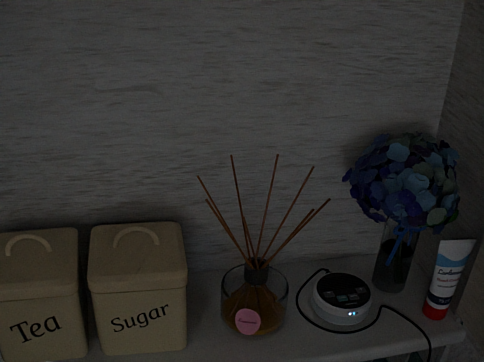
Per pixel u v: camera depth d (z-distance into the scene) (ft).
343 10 2.089
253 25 2.048
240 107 2.218
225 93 2.172
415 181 2.047
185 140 2.243
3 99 1.981
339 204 2.594
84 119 2.099
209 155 2.304
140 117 2.147
